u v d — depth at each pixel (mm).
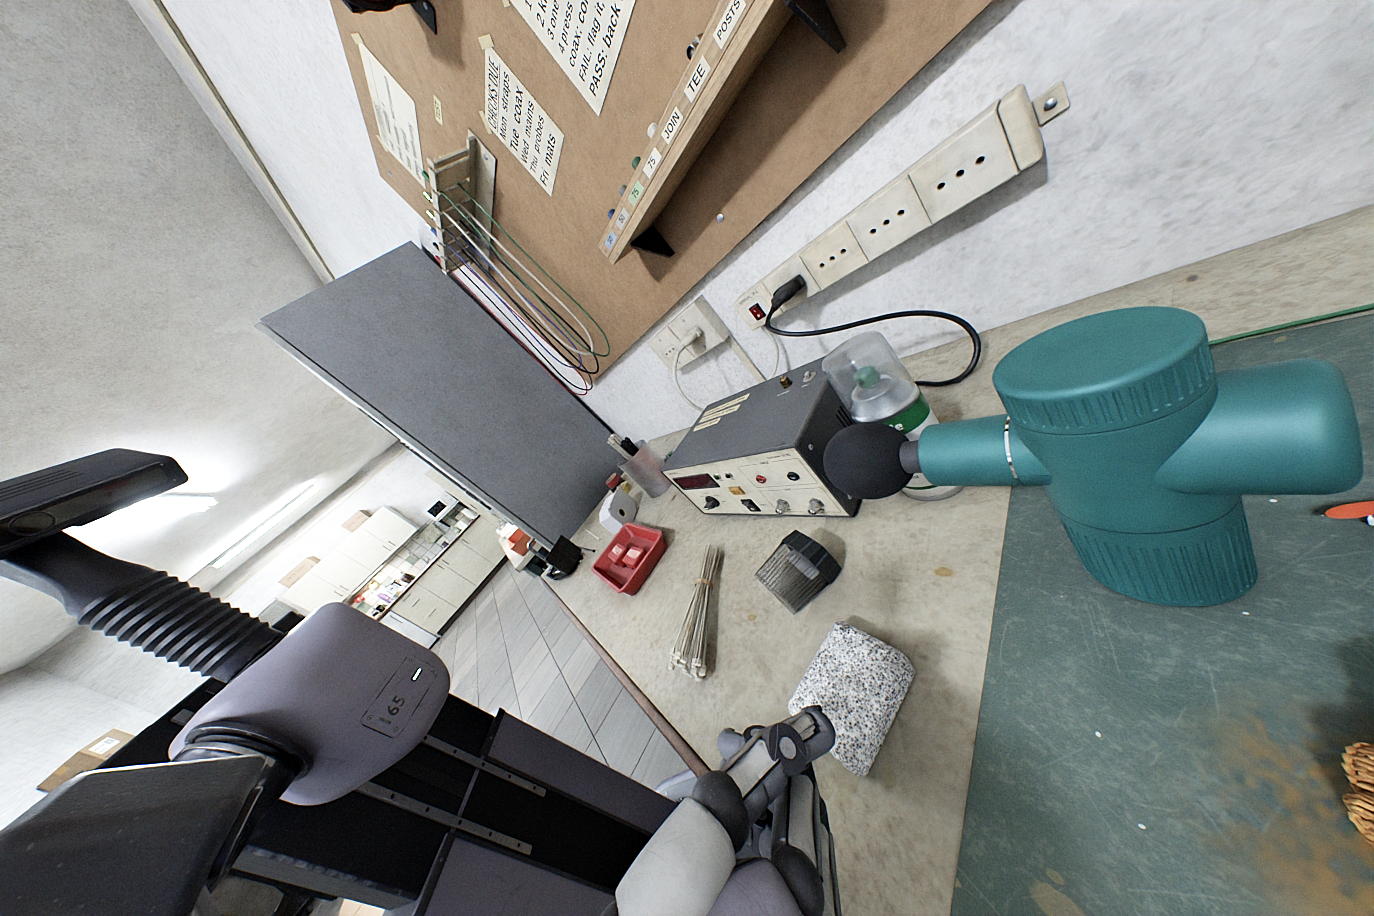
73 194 1045
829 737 120
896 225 329
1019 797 150
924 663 208
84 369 1425
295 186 1164
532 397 1061
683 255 502
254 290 1724
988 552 226
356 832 456
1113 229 280
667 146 339
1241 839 115
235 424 2372
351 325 854
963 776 167
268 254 1638
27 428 1433
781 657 274
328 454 3930
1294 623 135
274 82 780
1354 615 128
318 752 373
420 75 524
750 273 483
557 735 1726
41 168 965
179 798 55
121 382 1578
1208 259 261
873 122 309
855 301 433
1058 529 207
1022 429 143
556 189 541
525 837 583
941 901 147
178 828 53
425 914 455
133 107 1005
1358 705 117
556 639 2472
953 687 192
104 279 1253
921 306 397
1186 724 136
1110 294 299
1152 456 120
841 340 482
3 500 315
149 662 2958
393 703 426
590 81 397
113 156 1047
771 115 332
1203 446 112
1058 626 179
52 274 1142
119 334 1424
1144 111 235
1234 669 137
